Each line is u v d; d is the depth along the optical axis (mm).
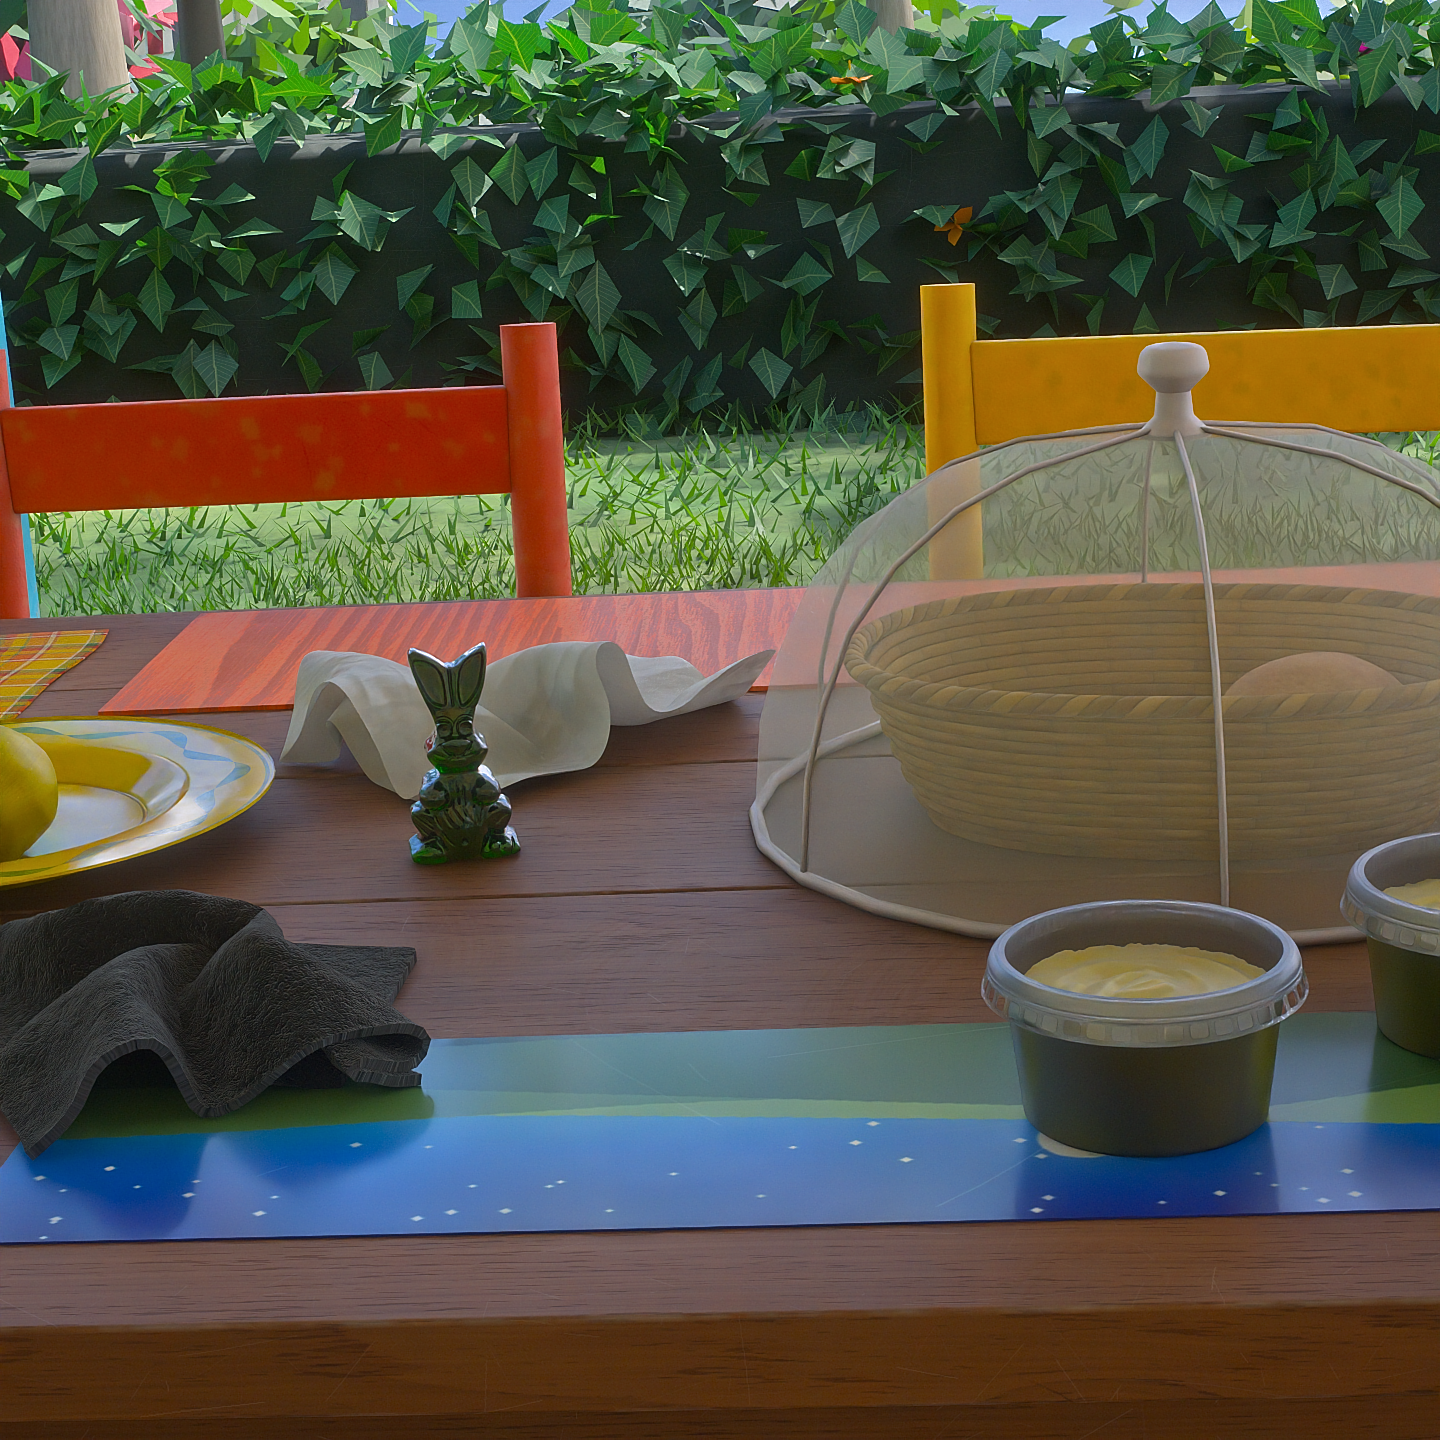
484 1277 793
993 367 1737
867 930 1054
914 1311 760
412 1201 842
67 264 6958
